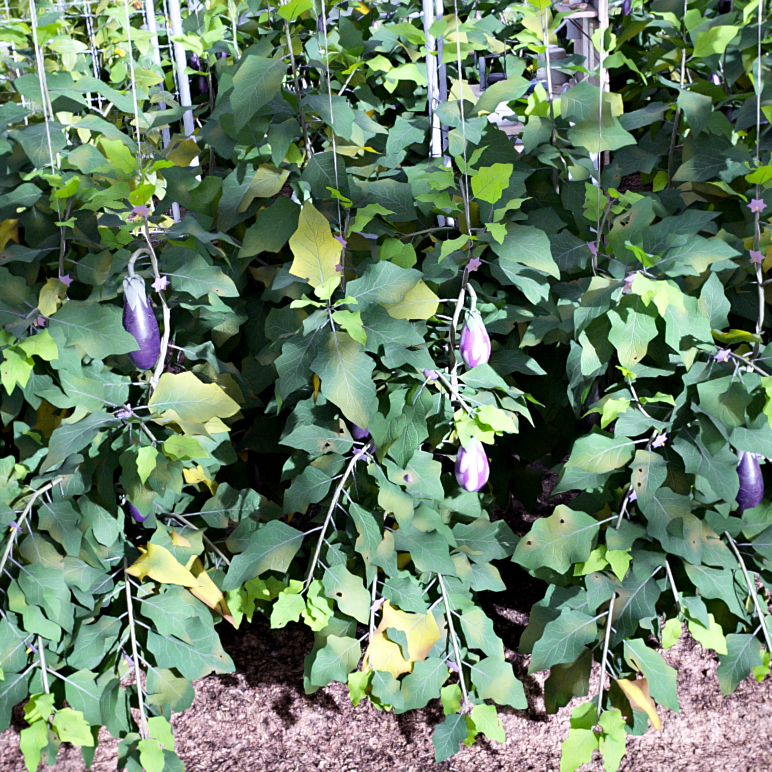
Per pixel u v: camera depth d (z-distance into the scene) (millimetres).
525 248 2500
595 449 2563
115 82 3165
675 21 3125
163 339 2721
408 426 2529
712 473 2498
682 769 2649
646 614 2495
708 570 2583
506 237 2527
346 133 2799
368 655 2439
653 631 2548
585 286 2785
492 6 7734
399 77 3047
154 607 2499
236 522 2792
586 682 2513
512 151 3096
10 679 2392
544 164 3109
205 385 2577
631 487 2560
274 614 2432
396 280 2442
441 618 2512
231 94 2790
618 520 2554
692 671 2861
